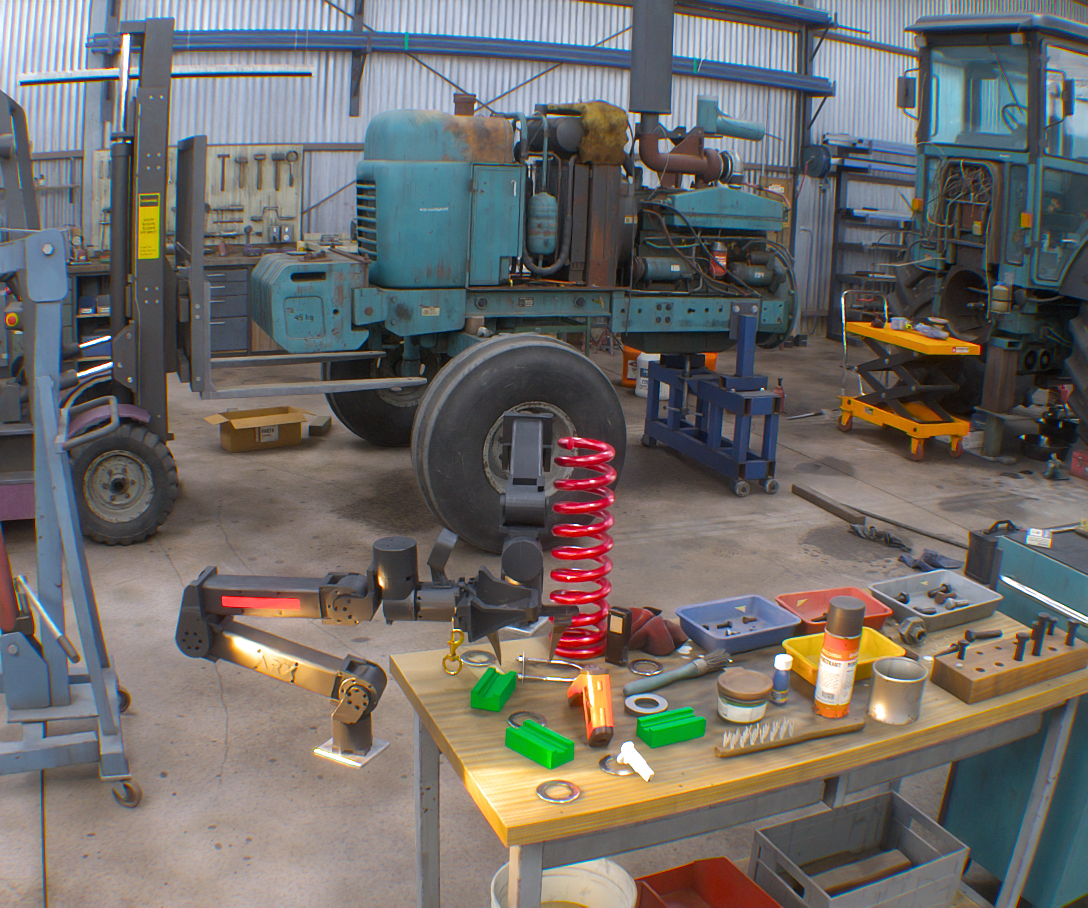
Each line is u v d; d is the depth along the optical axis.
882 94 12.043
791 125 11.696
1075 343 6.702
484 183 5.396
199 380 4.881
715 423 6.301
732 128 6.036
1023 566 2.347
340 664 1.622
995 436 7.184
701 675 1.970
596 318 11.380
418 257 5.370
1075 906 2.466
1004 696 1.871
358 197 5.609
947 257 7.282
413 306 5.424
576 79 10.642
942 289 7.420
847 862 2.352
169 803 2.912
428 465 4.783
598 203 5.668
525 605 1.657
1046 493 6.425
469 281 5.533
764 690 1.768
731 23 11.108
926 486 6.480
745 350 6.126
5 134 4.151
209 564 4.768
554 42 10.443
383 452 6.735
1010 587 2.302
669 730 1.714
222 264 9.026
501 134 5.390
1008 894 2.117
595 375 4.967
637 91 5.642
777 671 1.849
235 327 9.231
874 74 11.936
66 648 2.578
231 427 6.546
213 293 9.081
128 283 4.960
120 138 4.695
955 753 1.944
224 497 5.721
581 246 5.726
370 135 5.511
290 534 5.215
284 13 9.399
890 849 2.420
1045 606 2.199
